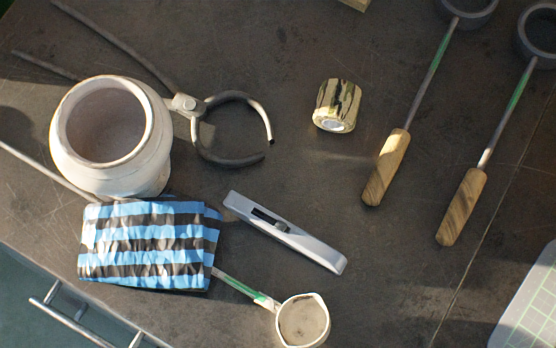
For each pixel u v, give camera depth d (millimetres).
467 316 873
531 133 947
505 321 868
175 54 985
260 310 877
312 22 1000
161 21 1001
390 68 977
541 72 975
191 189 925
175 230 875
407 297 881
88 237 889
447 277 888
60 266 894
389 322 871
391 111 958
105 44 990
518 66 978
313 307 868
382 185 901
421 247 900
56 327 1684
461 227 888
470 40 990
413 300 880
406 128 932
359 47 987
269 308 858
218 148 942
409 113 939
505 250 898
